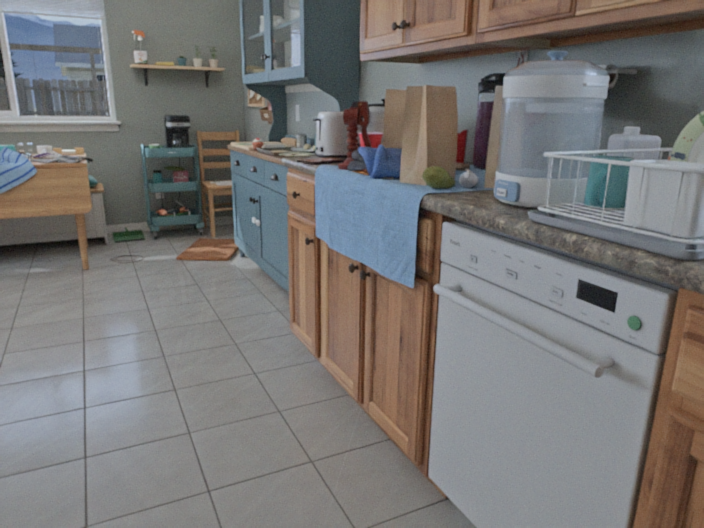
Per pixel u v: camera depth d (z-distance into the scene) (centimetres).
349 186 170.3
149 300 320.3
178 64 472.2
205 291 337.0
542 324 106.3
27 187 340.1
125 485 164.6
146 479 167.4
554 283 101.8
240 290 339.6
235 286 347.0
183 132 469.3
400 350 157.3
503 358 118.0
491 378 122.5
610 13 119.2
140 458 177.2
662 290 83.9
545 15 133.0
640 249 84.8
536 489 113.1
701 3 101.9
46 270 375.4
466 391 131.8
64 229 429.1
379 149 162.0
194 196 507.2
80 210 356.7
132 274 368.8
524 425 114.3
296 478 168.6
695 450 78.8
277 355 251.8
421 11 180.9
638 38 146.1
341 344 196.9
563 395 103.4
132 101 463.8
